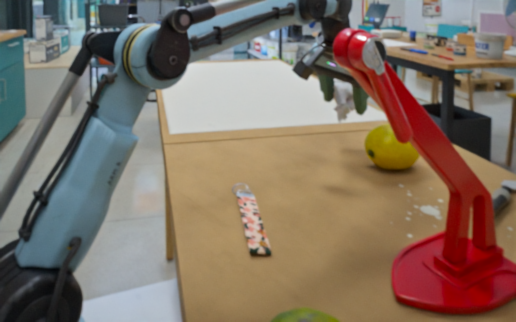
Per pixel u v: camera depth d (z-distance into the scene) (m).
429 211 0.521
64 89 0.419
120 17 3.514
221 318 0.354
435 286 0.382
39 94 3.411
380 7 3.173
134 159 2.561
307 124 0.868
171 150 0.731
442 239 0.454
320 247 0.451
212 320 0.352
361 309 0.363
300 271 0.412
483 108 3.615
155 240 1.722
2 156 2.628
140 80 0.397
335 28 0.634
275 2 0.528
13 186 0.391
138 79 0.399
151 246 1.681
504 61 1.898
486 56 1.964
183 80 1.313
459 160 0.388
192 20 0.394
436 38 2.407
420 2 7.216
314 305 0.368
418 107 0.359
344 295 0.379
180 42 0.400
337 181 0.607
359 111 0.700
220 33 0.448
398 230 0.482
